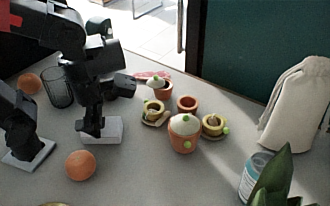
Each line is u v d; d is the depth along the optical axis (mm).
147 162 621
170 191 566
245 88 822
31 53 875
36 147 621
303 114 533
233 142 654
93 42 512
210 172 596
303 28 628
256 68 761
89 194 568
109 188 577
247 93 828
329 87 498
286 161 306
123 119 723
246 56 760
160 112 683
